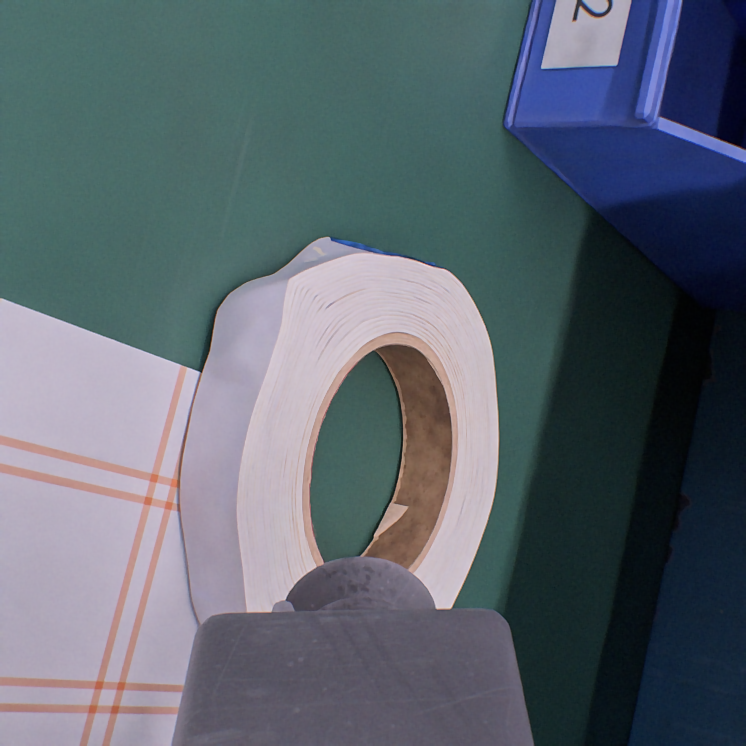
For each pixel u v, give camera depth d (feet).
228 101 0.714
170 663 0.724
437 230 0.917
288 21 0.749
